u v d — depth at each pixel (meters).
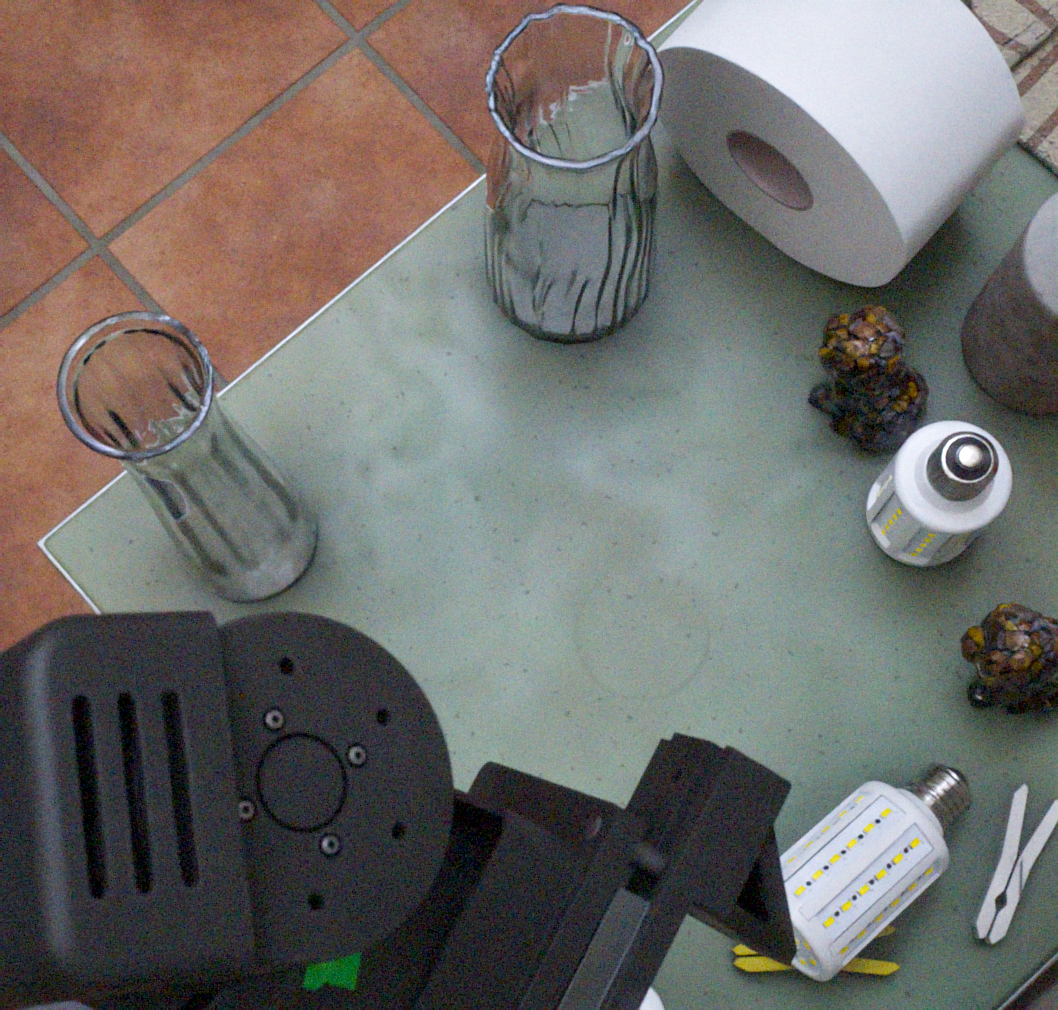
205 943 0.281
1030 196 0.926
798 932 0.794
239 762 0.301
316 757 0.308
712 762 0.398
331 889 0.304
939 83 0.794
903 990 0.845
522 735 0.871
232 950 0.284
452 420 0.904
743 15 0.804
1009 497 0.894
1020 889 0.843
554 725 0.872
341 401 0.906
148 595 0.887
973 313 0.887
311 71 1.725
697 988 0.846
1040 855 0.858
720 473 0.897
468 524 0.893
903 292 0.916
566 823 0.393
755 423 0.902
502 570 0.888
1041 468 0.897
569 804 0.396
